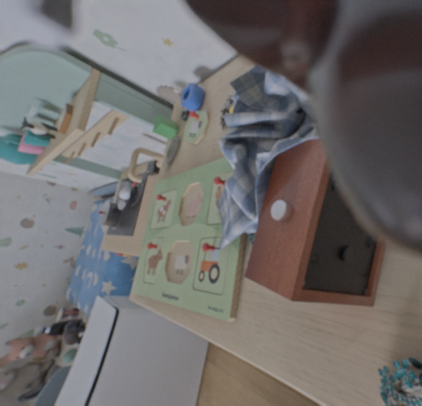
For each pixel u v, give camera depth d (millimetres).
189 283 414
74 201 2129
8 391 1786
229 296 344
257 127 329
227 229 348
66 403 1152
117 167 1274
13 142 960
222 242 353
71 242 2103
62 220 2077
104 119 773
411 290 215
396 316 218
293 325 280
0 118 941
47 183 2038
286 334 283
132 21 489
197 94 545
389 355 216
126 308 1146
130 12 473
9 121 951
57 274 2045
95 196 2176
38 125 745
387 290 226
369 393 220
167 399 1237
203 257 407
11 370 1798
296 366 267
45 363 1860
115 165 1247
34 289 1973
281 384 1039
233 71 498
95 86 604
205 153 500
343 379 235
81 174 1663
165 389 1230
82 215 2156
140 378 1163
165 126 591
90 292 1655
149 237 557
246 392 1144
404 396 195
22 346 1771
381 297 228
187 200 496
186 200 499
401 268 223
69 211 2106
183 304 412
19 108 839
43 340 1820
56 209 2059
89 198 2192
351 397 228
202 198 461
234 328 338
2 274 1894
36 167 963
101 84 612
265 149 319
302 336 270
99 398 1078
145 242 565
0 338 1897
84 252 1955
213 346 1351
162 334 1219
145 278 524
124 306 1171
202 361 1345
